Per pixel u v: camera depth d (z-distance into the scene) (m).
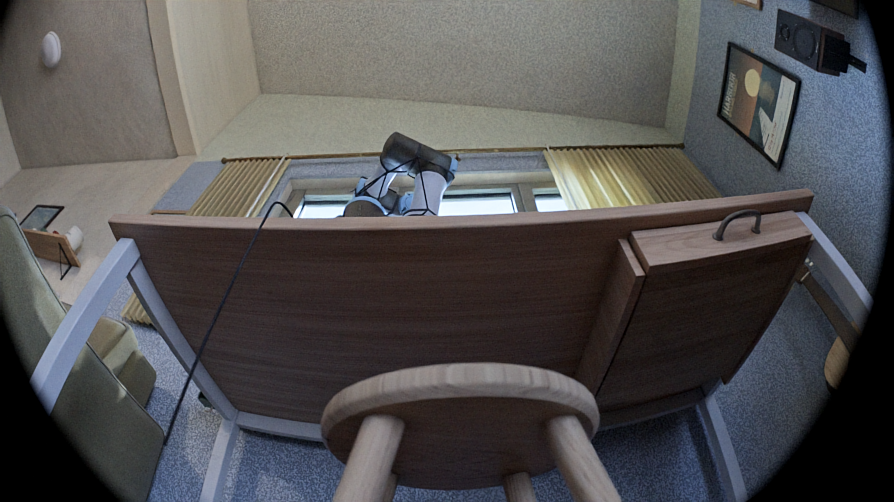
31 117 2.298
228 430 0.831
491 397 0.293
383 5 2.837
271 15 3.152
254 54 3.389
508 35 2.669
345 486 0.232
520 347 0.717
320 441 0.867
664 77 2.430
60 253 1.388
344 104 3.146
